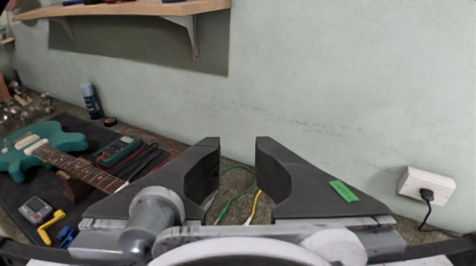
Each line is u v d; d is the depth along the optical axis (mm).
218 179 135
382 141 560
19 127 992
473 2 329
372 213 75
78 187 637
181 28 651
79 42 896
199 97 756
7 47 1297
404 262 65
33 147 728
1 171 737
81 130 968
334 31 485
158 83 808
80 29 852
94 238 68
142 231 55
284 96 619
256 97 659
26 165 707
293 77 581
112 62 863
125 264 65
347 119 573
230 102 710
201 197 122
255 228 54
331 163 660
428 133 498
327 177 99
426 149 517
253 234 52
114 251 64
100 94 1014
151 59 765
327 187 91
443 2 364
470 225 548
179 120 859
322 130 620
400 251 66
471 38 367
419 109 483
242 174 771
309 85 573
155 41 717
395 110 509
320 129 621
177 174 101
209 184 128
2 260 64
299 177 99
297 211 78
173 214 68
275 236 53
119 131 971
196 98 764
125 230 55
